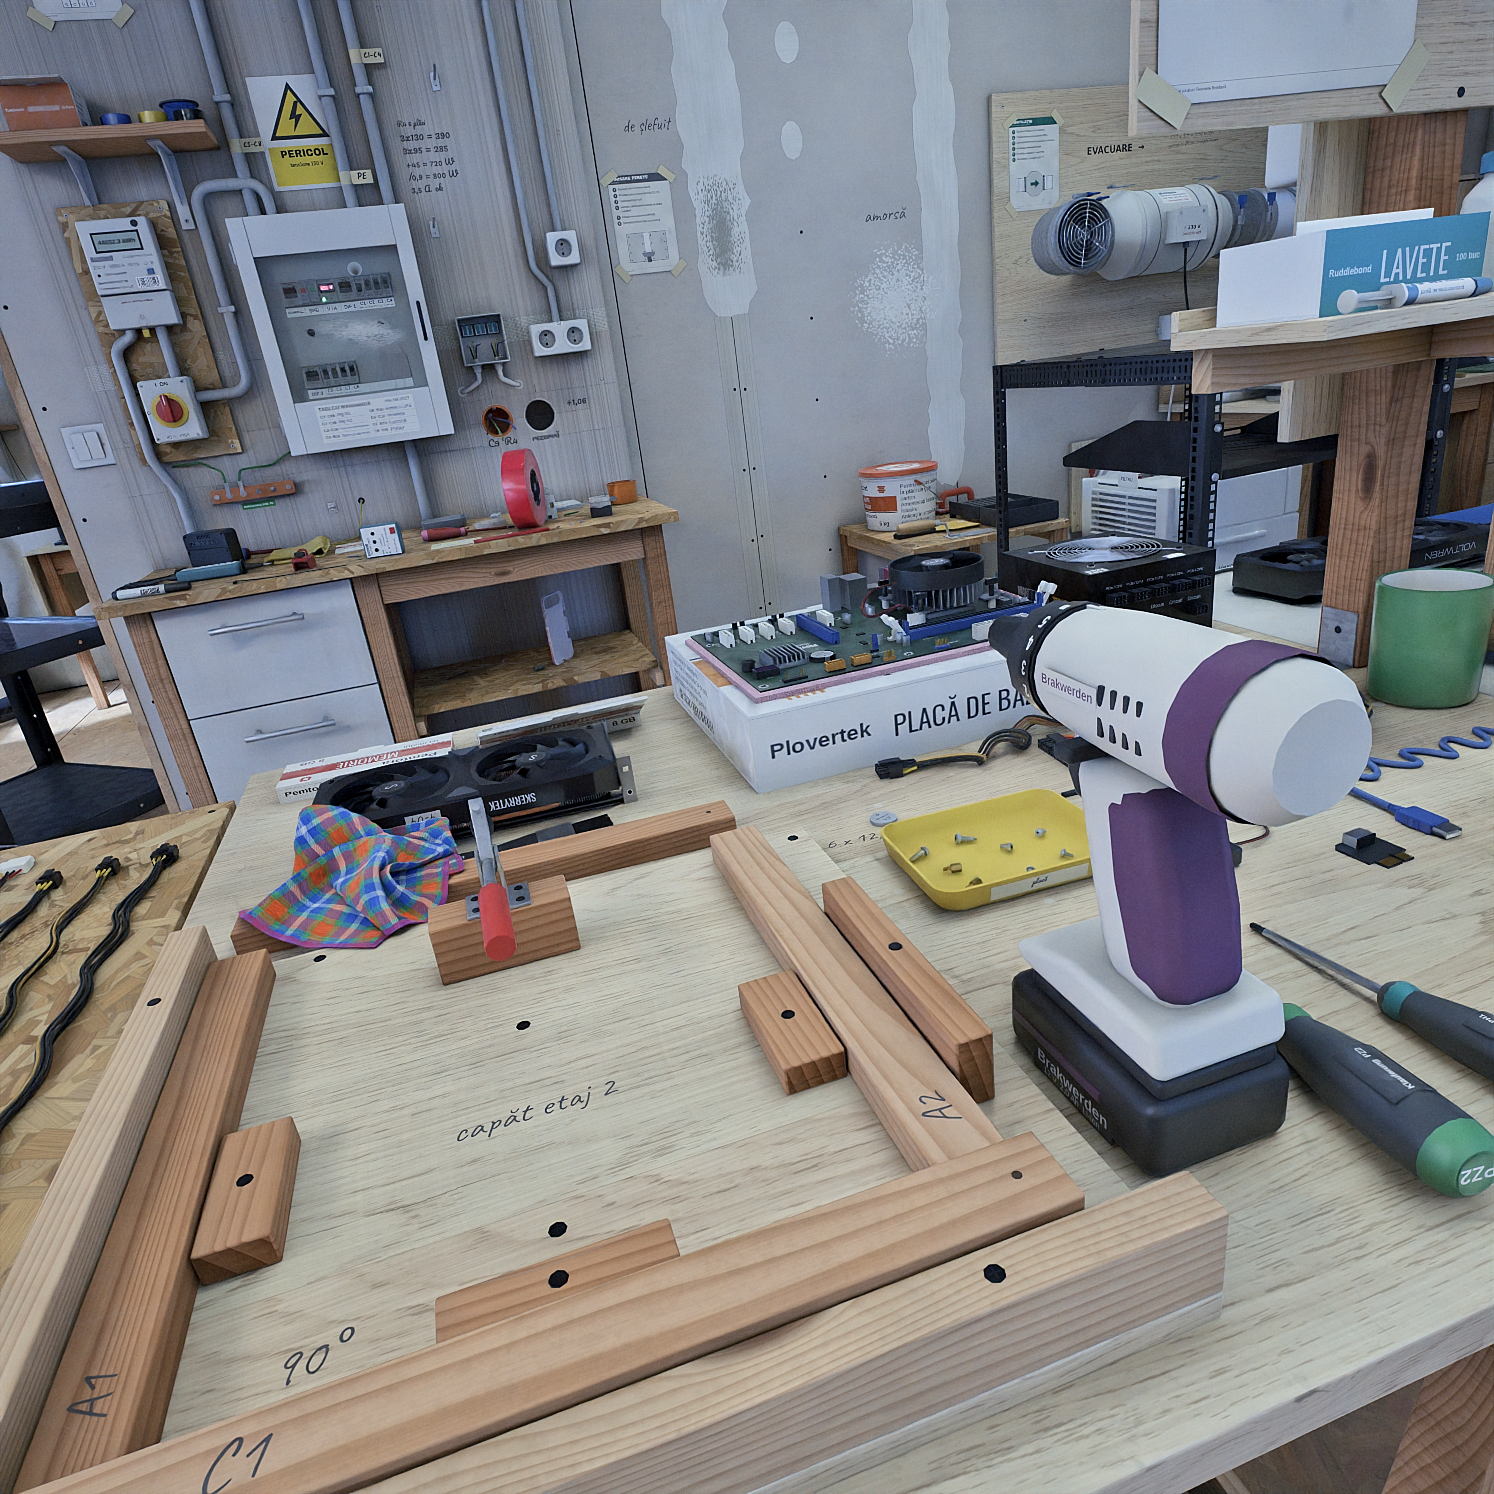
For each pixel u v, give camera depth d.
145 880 0.791
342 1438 0.274
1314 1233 0.354
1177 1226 0.309
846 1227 0.319
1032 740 0.804
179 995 0.516
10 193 1.954
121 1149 0.413
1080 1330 0.308
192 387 2.032
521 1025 0.508
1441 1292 0.328
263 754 1.953
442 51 2.011
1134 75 0.627
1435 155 0.720
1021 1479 0.291
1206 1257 0.316
